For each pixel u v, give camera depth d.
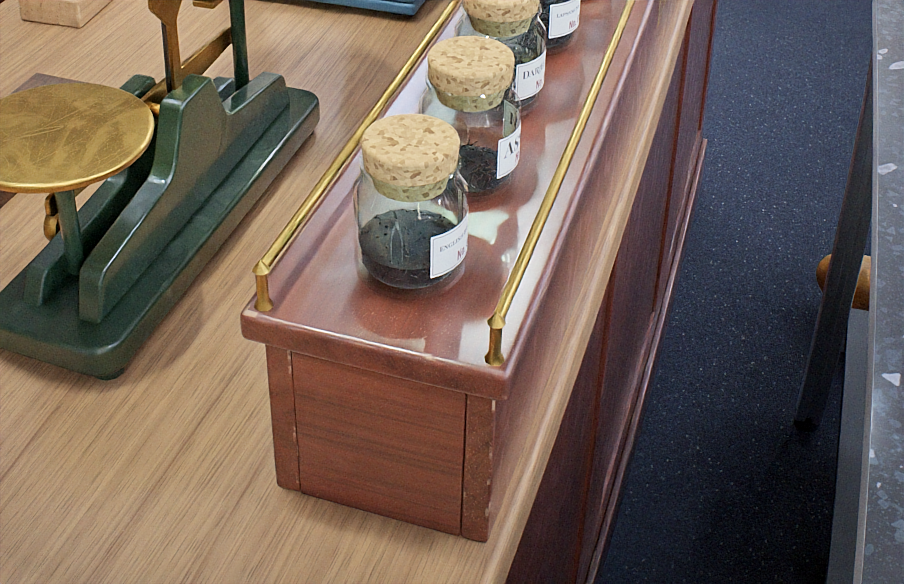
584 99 0.751
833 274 1.699
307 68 1.072
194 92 0.798
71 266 0.732
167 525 0.609
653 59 1.021
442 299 0.579
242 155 0.882
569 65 0.792
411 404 0.570
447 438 0.571
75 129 0.698
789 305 2.120
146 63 1.088
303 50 1.103
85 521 0.611
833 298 1.715
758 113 2.745
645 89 0.991
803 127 2.680
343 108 1.007
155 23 1.162
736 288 2.174
